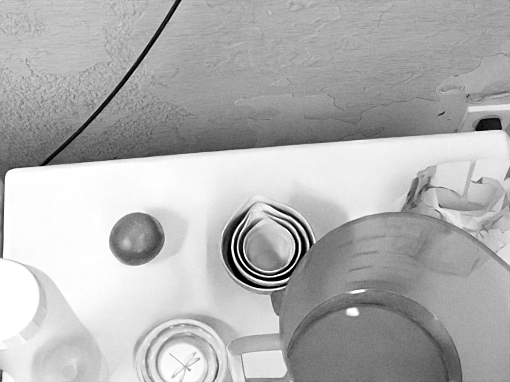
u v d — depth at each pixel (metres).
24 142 1.348
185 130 1.362
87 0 1.025
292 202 0.970
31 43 1.097
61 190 0.976
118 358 0.903
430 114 1.381
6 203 0.974
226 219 0.962
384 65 1.229
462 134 1.005
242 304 0.925
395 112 1.365
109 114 1.291
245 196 0.973
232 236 0.912
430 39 1.174
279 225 0.888
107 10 1.048
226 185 0.978
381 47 1.183
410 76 1.264
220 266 0.942
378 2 1.083
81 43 1.109
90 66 1.163
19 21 1.050
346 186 0.977
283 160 0.990
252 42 1.145
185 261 0.944
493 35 1.176
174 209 0.967
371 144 0.998
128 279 0.936
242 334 0.913
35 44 1.100
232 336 0.912
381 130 1.422
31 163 1.419
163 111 1.298
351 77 1.253
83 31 1.085
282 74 1.229
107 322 0.918
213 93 1.262
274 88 1.264
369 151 0.994
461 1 1.094
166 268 0.941
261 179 0.981
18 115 1.267
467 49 1.205
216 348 0.892
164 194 0.974
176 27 1.096
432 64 1.237
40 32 1.077
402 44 1.180
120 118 1.306
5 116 1.266
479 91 1.322
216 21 1.092
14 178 0.982
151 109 1.289
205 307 0.924
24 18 1.045
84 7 1.038
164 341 0.900
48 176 0.983
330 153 0.993
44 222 0.962
